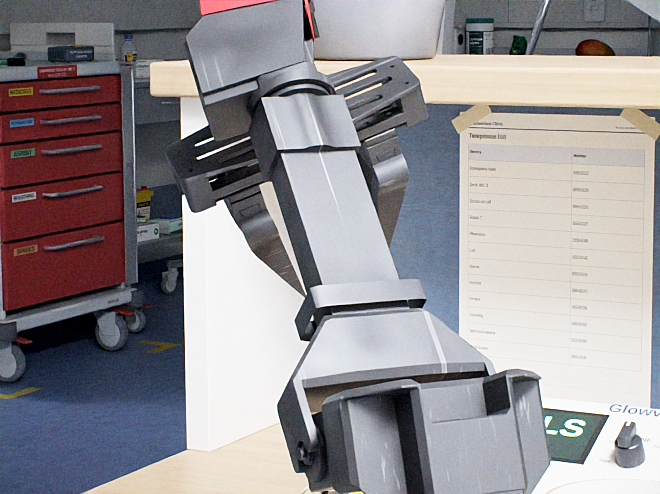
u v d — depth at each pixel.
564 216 1.612
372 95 1.014
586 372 1.620
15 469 4.400
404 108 1.018
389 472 0.744
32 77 5.337
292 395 0.791
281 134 0.875
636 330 1.592
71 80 5.514
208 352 1.586
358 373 0.801
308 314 0.826
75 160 5.556
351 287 0.828
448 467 0.733
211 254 1.581
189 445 1.608
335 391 0.803
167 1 7.082
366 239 0.855
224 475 1.520
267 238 1.019
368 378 0.803
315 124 0.883
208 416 1.594
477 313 1.666
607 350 1.608
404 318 0.826
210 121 0.907
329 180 0.871
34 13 6.342
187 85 1.537
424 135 1.671
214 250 1.585
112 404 5.098
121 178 5.780
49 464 4.445
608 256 1.596
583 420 1.335
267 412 1.685
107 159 5.706
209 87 0.896
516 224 1.636
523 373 0.755
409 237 1.692
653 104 1.337
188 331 1.593
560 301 1.624
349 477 0.740
